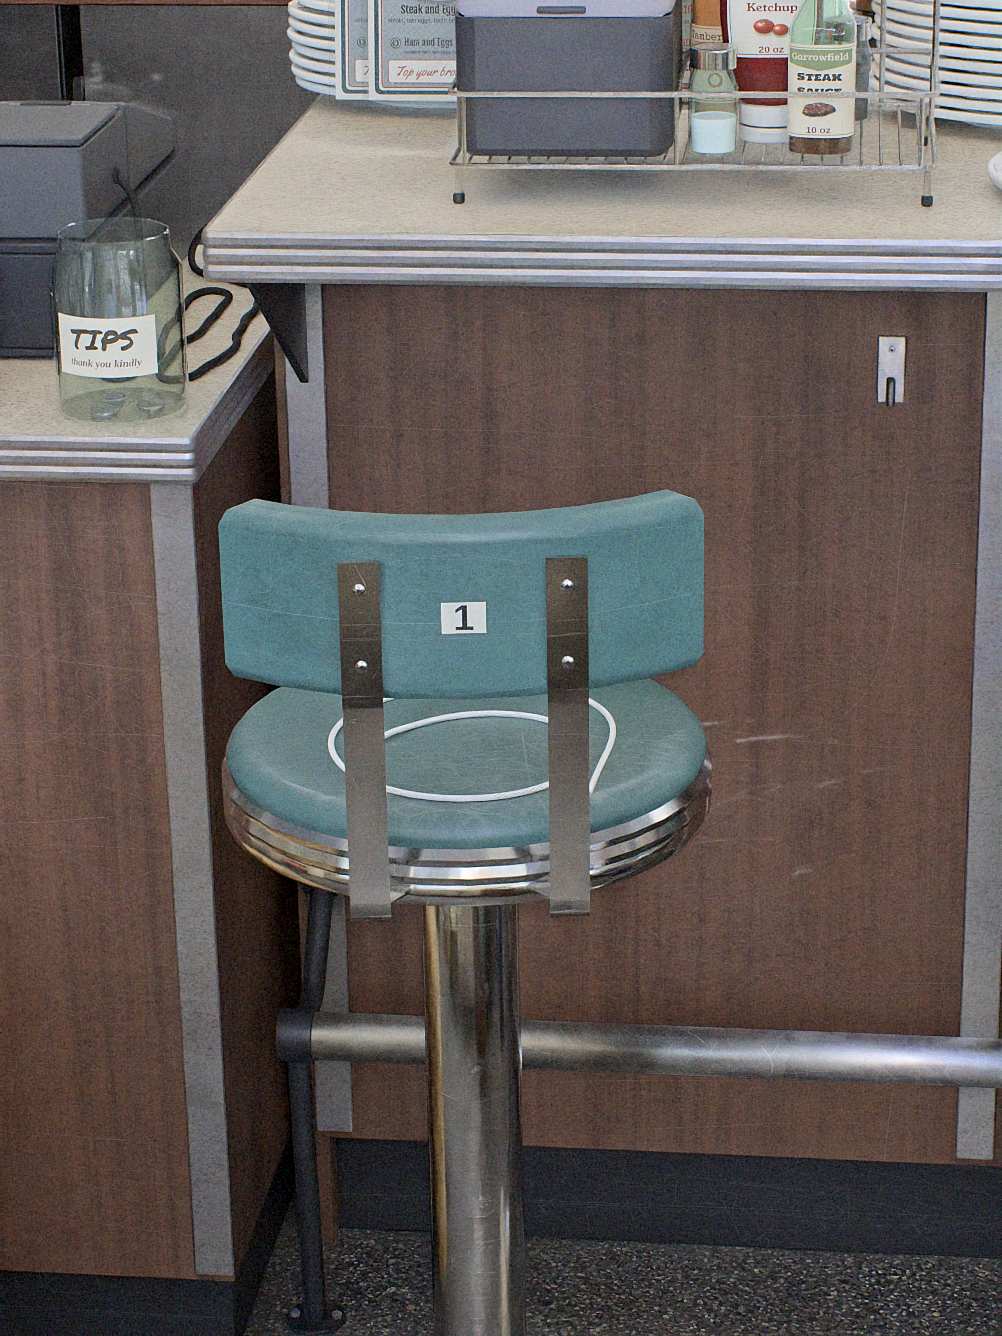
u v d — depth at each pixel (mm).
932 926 3096
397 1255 3274
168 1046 2964
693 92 2683
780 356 2918
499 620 2236
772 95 2676
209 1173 2998
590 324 2928
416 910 3154
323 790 2386
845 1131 3183
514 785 2384
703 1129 3201
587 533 2228
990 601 2968
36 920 2935
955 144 2923
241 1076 3046
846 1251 3265
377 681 2250
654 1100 3196
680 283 2633
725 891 3108
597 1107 3206
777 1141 3196
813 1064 2948
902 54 2968
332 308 2951
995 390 2898
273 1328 3154
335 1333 3144
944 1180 3223
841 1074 2949
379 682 2251
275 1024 3209
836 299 2894
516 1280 2650
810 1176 3239
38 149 2906
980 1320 3145
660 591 2268
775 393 2930
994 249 2593
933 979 3115
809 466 2951
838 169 2692
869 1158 3191
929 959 3108
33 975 2955
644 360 2934
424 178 2832
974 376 2903
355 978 3188
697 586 2285
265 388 3073
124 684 2843
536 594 2233
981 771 3027
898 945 3107
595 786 2384
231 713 2956
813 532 2972
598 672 2266
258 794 2415
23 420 2789
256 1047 3115
